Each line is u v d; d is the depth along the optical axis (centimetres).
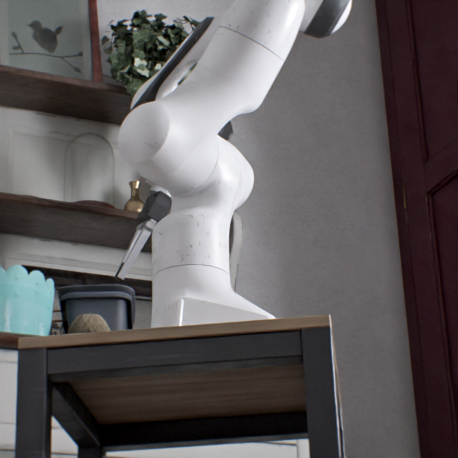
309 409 159.9
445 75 294.9
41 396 164.3
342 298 289.8
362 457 275.7
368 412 280.7
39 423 162.9
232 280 261.9
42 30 279.2
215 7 308.3
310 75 311.6
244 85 192.8
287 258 288.2
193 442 196.9
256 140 297.7
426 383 282.8
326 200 298.7
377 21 326.4
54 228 257.5
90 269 264.3
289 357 163.3
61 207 249.7
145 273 268.7
